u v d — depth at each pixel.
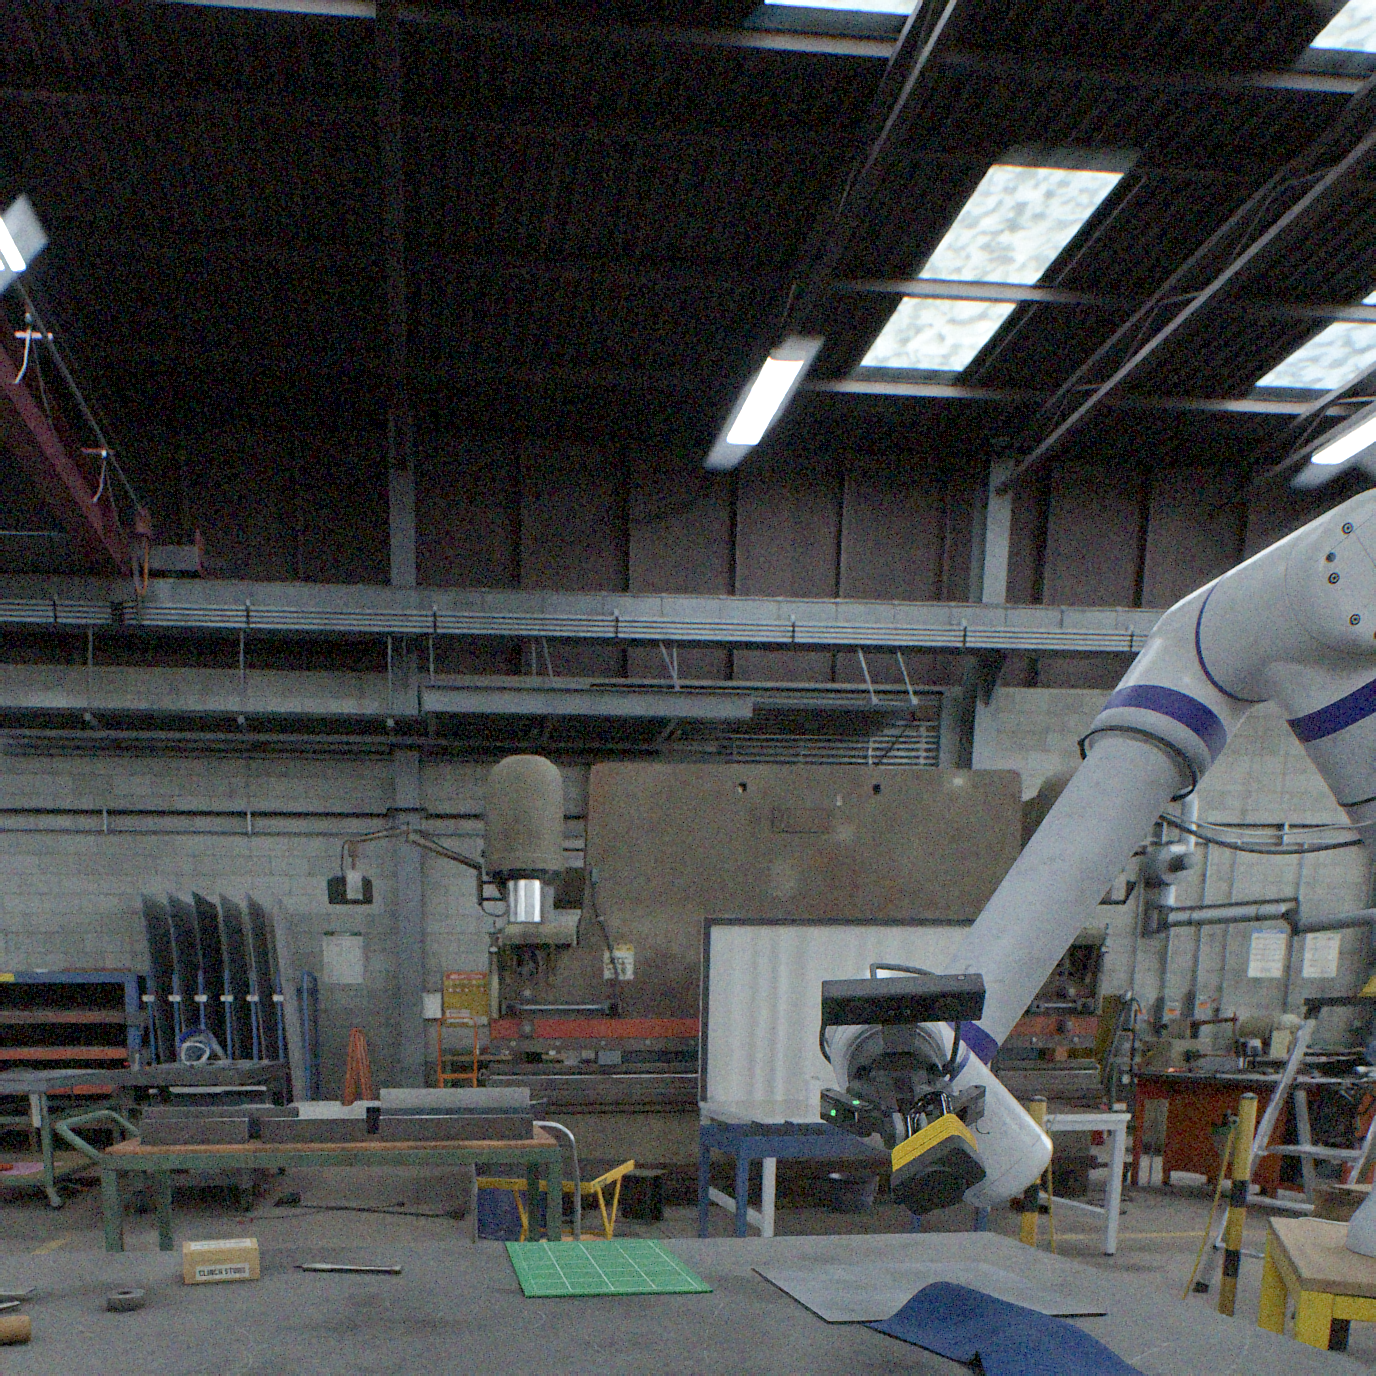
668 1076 7.021
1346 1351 3.849
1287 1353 0.981
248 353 9.518
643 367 9.812
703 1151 3.575
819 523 11.415
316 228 8.131
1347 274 8.729
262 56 6.692
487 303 8.929
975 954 1.131
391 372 8.969
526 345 9.482
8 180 7.430
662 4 6.377
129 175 7.612
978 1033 1.123
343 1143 3.027
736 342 9.465
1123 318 9.248
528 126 7.041
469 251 8.323
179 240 8.153
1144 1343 1.014
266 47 6.631
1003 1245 1.471
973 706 11.723
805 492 11.352
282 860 11.320
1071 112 7.158
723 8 6.406
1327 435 10.121
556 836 6.630
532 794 6.495
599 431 10.928
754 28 6.487
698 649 11.506
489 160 7.509
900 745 11.665
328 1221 6.562
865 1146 3.179
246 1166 2.938
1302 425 10.514
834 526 11.435
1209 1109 7.401
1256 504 11.813
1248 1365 0.947
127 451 10.687
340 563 11.037
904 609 10.827
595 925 6.838
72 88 6.787
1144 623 11.075
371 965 11.581
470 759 11.249
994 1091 0.998
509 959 6.737
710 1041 6.424
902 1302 1.156
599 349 9.609
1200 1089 7.482
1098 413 10.610
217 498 10.831
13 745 10.812
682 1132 7.064
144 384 10.006
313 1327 1.082
